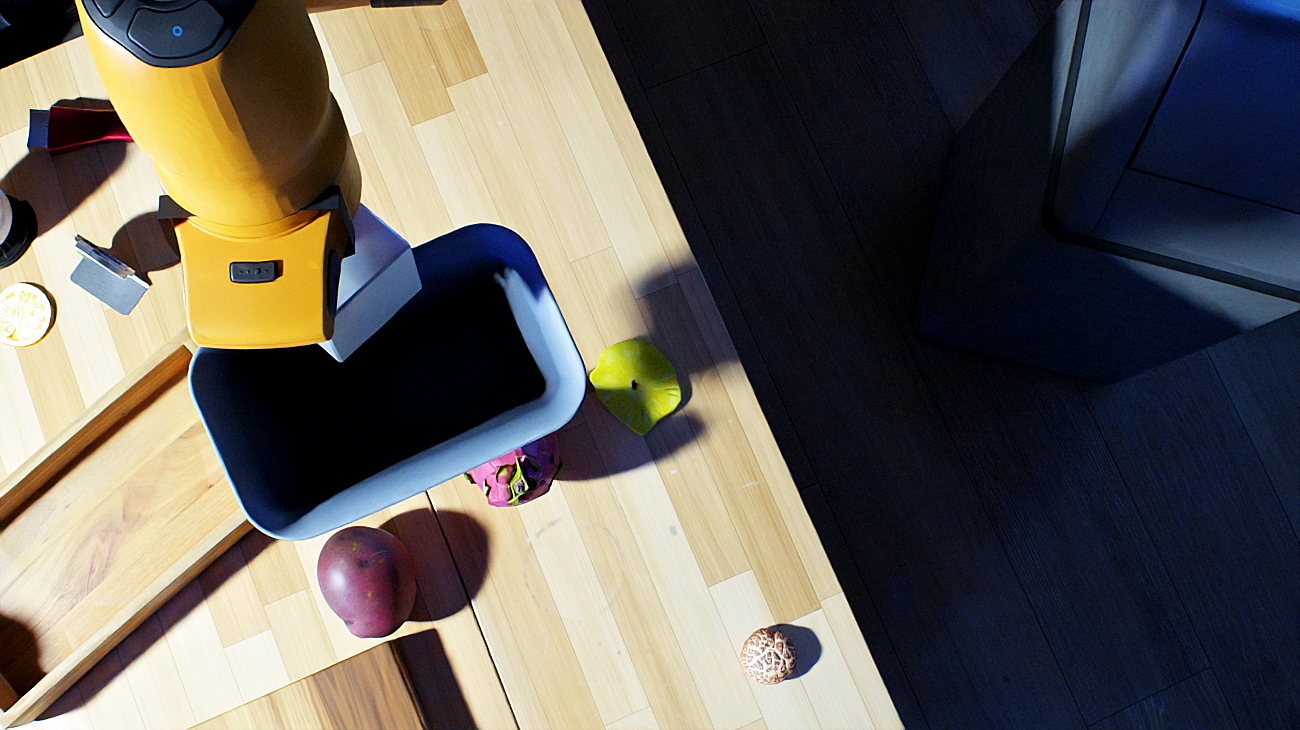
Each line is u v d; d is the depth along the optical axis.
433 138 1.050
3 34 1.121
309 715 0.929
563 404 0.717
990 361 1.974
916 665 1.879
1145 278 1.446
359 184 0.596
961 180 1.880
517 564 0.986
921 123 2.045
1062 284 1.539
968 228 1.749
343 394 0.831
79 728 0.946
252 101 0.467
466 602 0.979
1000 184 1.629
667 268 1.037
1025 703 1.876
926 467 1.937
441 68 1.061
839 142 2.032
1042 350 1.858
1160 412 1.972
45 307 1.002
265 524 0.691
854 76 2.055
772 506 1.004
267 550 0.979
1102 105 1.278
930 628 1.890
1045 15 2.092
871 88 2.052
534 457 0.921
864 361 1.964
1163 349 1.702
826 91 2.047
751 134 2.027
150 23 0.434
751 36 2.059
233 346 0.562
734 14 2.065
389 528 0.987
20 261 1.013
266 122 0.481
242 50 0.447
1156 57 1.210
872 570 1.902
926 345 1.974
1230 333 1.563
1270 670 1.902
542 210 1.042
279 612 0.971
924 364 1.968
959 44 2.075
